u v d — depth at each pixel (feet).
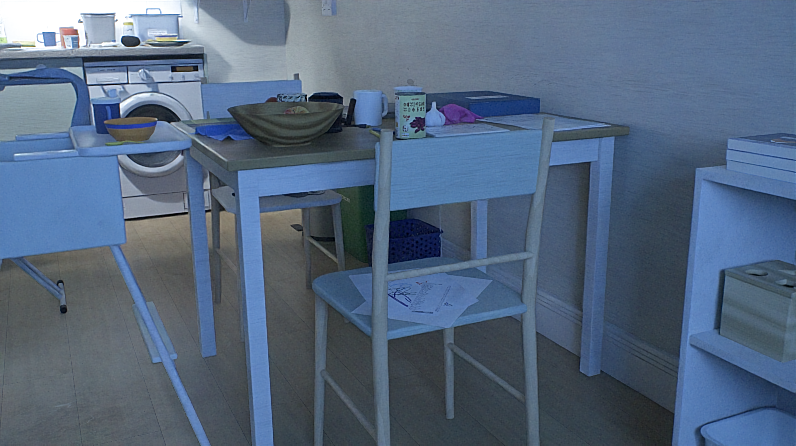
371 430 5.054
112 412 6.845
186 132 6.762
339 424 6.593
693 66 6.126
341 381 7.383
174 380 6.024
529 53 8.121
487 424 6.564
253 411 5.971
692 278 4.992
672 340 6.704
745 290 4.840
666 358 6.714
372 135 6.443
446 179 4.620
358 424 6.590
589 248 7.169
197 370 7.655
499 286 5.556
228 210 8.070
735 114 5.812
